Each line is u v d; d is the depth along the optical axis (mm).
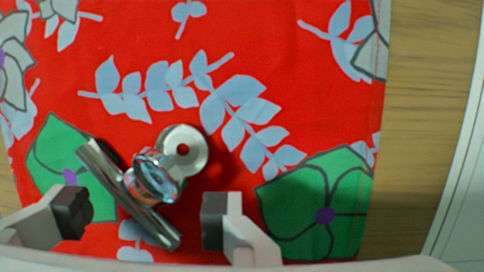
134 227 168
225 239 103
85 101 146
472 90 128
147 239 170
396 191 150
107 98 145
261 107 140
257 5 126
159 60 137
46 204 97
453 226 154
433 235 157
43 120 152
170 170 114
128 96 143
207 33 131
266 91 138
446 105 133
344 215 155
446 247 159
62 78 143
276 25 128
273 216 159
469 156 140
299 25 127
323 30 127
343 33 126
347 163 146
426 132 138
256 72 135
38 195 169
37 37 136
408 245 160
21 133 156
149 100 143
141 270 65
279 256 81
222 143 148
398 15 122
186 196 159
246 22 128
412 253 162
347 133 141
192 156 148
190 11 128
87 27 133
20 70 143
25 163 162
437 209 151
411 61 128
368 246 162
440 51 125
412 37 124
